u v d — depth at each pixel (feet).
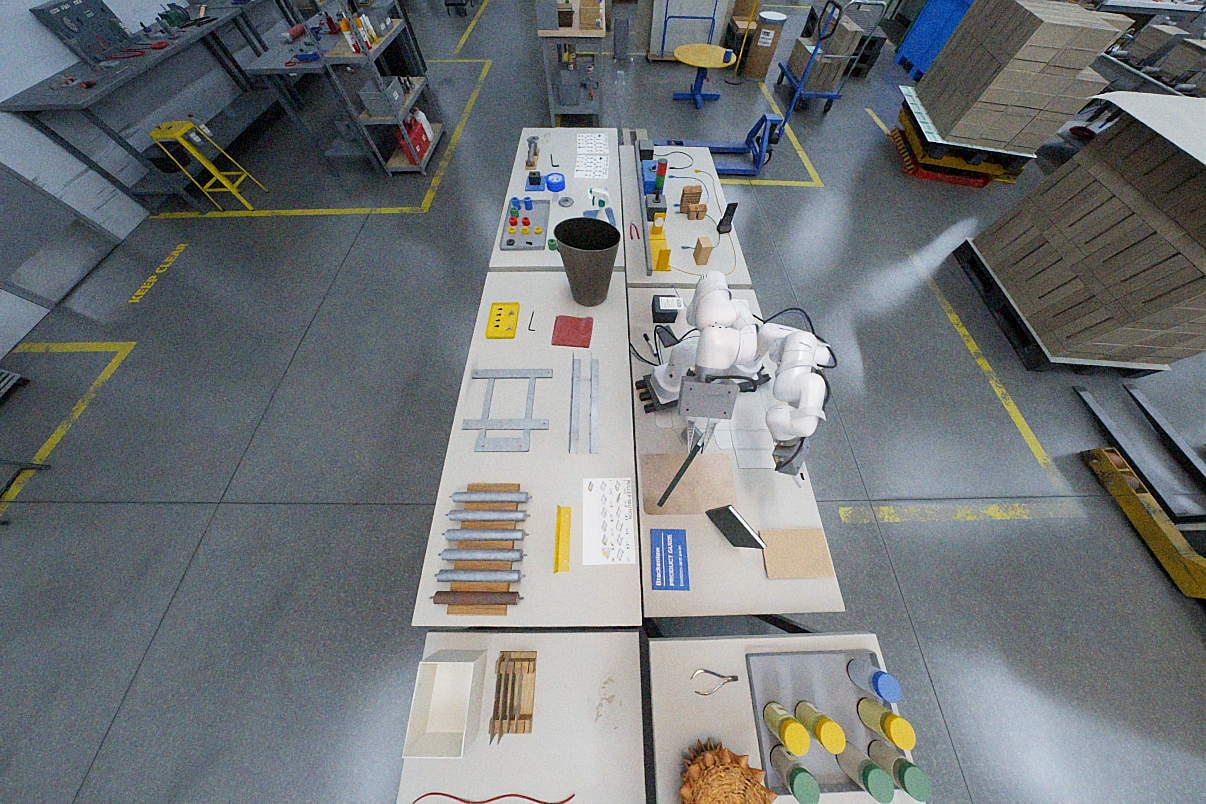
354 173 11.002
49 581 5.292
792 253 9.324
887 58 16.926
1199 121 5.413
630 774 2.542
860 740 2.397
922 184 11.207
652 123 12.828
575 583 2.881
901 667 4.950
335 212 9.985
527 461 3.381
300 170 11.094
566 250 3.528
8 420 6.642
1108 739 4.548
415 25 18.244
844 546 5.758
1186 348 6.526
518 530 2.956
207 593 5.270
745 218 10.037
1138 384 7.453
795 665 2.611
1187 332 6.108
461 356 7.514
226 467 6.253
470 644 2.925
